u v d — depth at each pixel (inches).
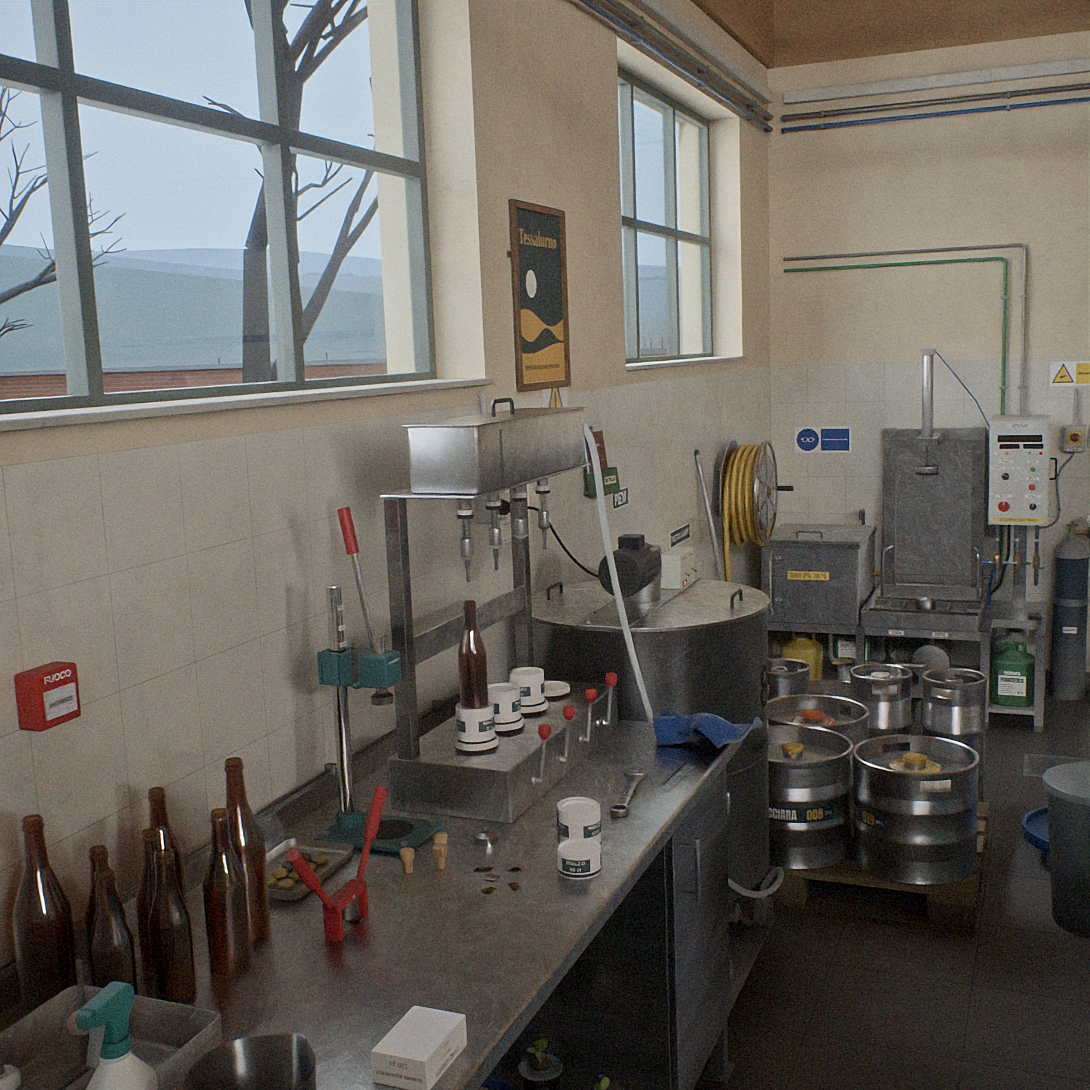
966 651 259.16
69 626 77.76
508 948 77.94
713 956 115.55
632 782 105.61
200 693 89.91
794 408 264.60
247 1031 69.45
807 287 259.66
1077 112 235.90
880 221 252.21
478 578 132.95
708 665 127.41
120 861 82.55
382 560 113.84
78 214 85.42
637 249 198.22
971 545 252.44
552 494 151.95
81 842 79.17
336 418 106.00
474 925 81.23
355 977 75.02
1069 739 222.08
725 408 230.14
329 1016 70.70
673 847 102.38
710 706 128.15
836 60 250.54
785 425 265.88
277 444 98.06
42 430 75.31
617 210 171.68
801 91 252.37
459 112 129.64
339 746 96.52
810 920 156.75
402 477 116.96
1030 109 238.81
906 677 185.11
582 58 157.88
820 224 256.69
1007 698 229.69
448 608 126.51
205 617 90.23
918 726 232.63
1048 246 241.37
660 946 104.09
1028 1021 132.01
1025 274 242.85
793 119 255.43
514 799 98.77
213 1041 64.87
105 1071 53.91
